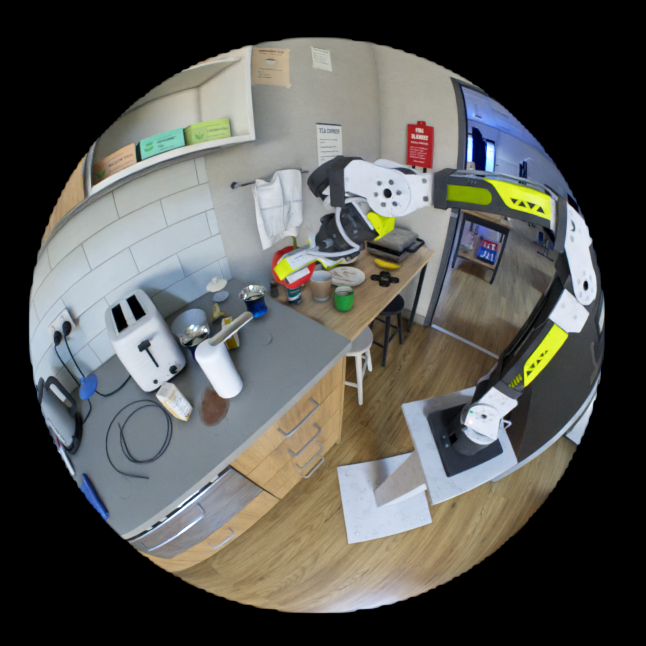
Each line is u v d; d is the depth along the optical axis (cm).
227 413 50.5
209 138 44.8
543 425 69.6
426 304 183.8
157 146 36.4
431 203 20.6
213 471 40.7
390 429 132.1
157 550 34.8
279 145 81.9
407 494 62.9
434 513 89.6
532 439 73.9
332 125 94.8
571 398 51.7
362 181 23.5
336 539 86.5
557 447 88.3
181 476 38.4
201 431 46.8
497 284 244.6
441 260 153.8
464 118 81.4
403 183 20.7
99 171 26.9
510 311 205.3
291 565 74.9
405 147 122.1
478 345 175.2
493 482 93.2
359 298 107.2
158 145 36.4
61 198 15.6
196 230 75.0
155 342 49.4
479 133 277.9
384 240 128.5
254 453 56.0
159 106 36.5
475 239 298.9
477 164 315.9
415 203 21.7
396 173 20.5
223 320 68.3
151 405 51.1
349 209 27.4
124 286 61.7
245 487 60.3
